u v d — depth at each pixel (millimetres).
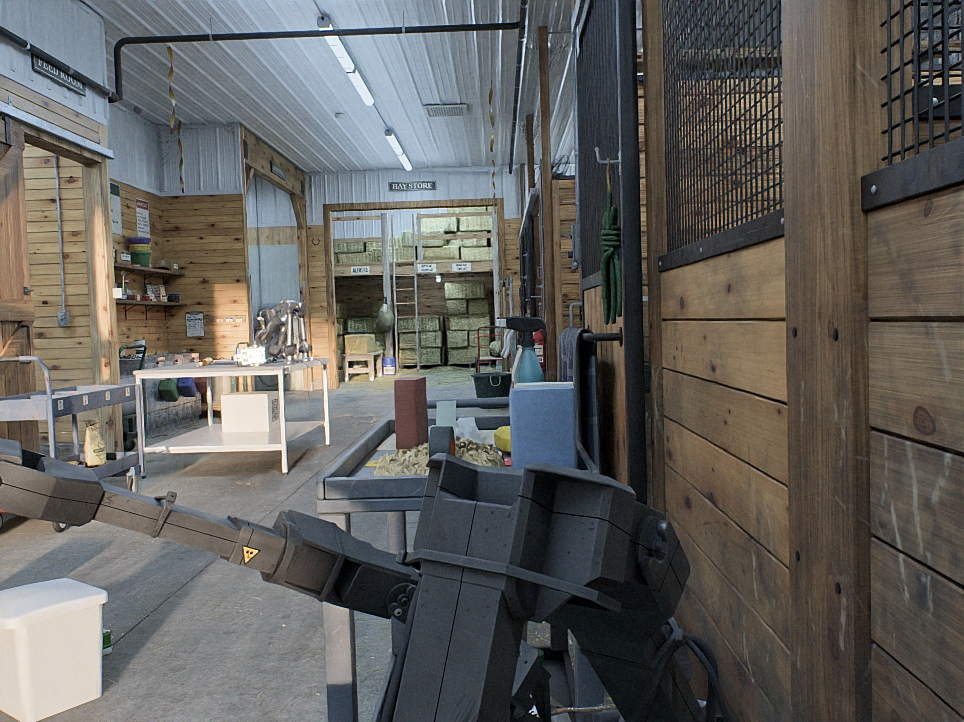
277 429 7095
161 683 2610
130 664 2767
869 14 1023
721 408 1741
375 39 7710
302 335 7074
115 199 9405
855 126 1030
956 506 849
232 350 10788
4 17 5555
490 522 339
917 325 916
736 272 1602
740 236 1546
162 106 9770
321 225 14278
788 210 1248
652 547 365
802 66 1174
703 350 1879
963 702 847
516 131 11636
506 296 14257
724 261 1684
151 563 3961
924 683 929
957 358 838
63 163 6863
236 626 3088
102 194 6846
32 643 2362
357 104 9969
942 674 886
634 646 421
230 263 10733
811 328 1171
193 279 10751
